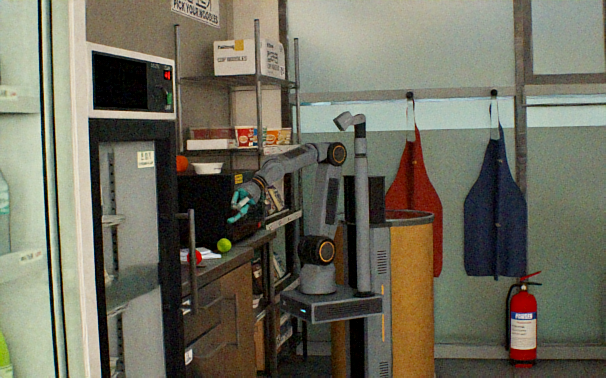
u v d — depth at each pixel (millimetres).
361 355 3390
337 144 3328
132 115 2151
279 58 4544
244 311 3259
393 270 4200
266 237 3774
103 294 1972
